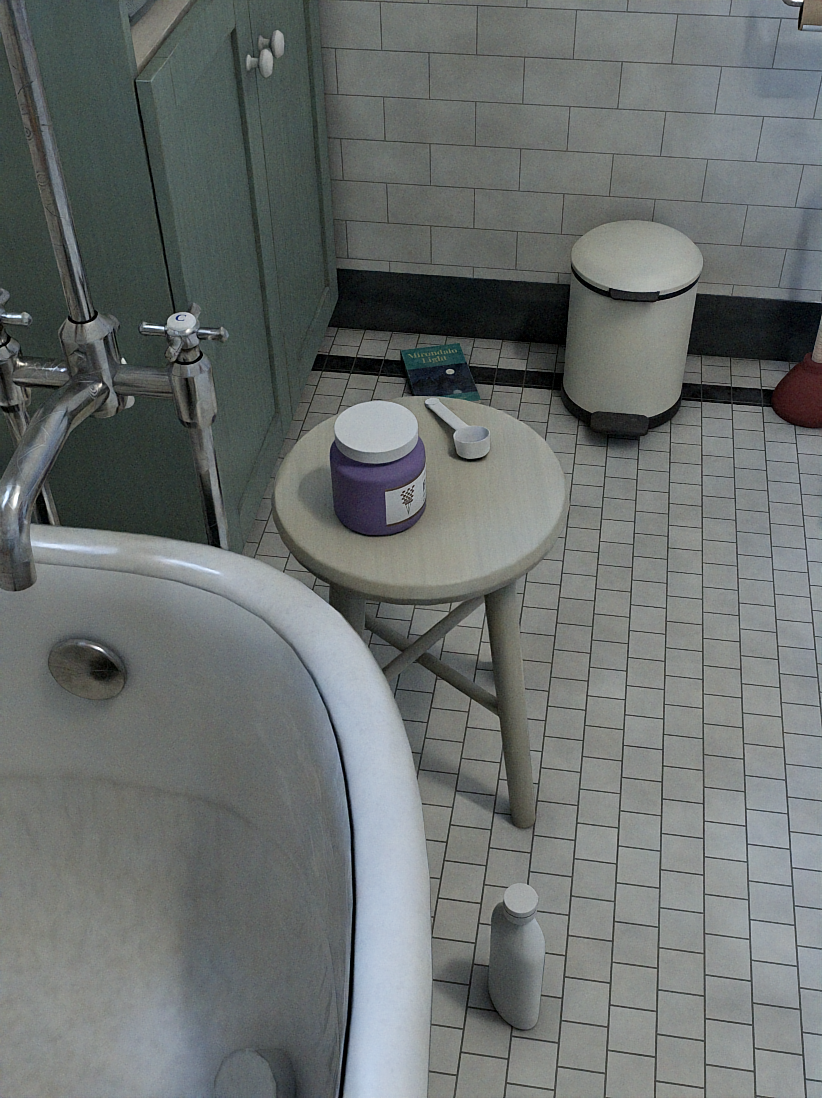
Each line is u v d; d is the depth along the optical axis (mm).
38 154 934
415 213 2196
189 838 1223
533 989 1314
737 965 1429
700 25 1904
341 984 992
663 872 1519
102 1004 1238
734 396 2206
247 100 1632
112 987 1247
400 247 2246
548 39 1954
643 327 1995
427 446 1384
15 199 1415
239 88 1610
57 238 982
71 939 1268
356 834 876
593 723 1686
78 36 1272
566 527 1968
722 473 2056
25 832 1249
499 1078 1341
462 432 1375
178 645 1093
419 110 2066
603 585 1874
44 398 1611
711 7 1884
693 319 2249
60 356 1560
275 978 1201
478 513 1303
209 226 1553
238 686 1085
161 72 1320
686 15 1897
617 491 2028
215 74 1519
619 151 2060
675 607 1838
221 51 1533
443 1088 1334
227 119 1583
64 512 1748
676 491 2025
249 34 1613
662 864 1527
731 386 2227
